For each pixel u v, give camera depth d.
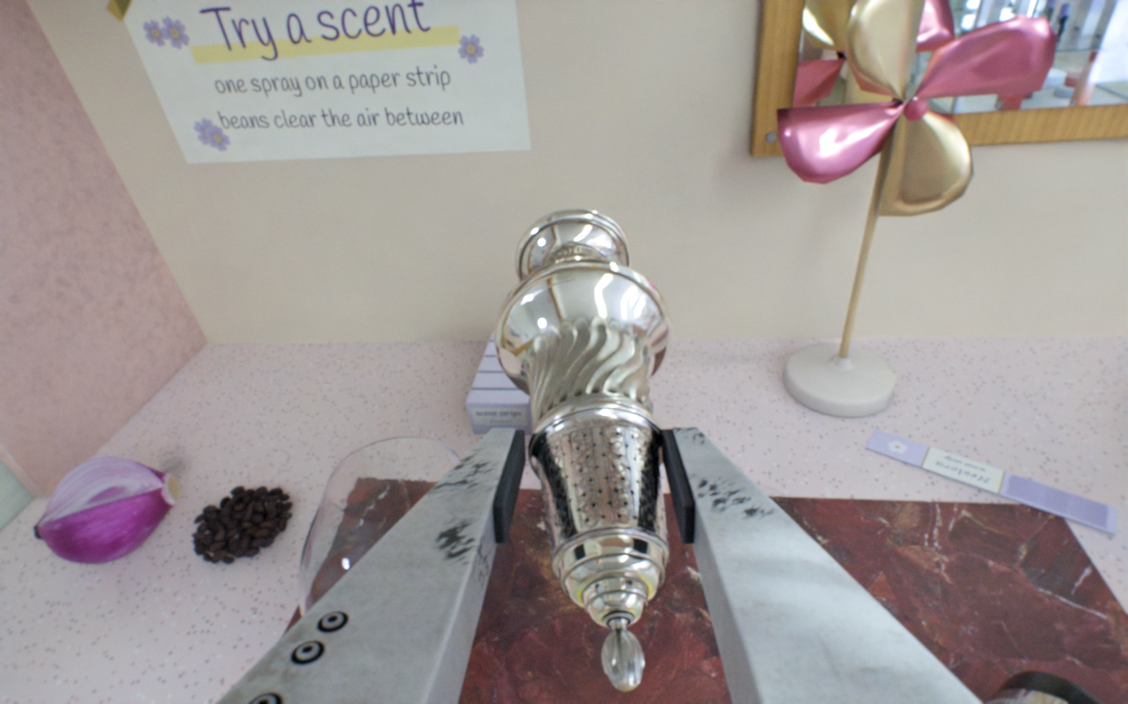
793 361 0.499
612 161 0.478
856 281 0.438
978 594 0.341
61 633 0.378
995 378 0.485
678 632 0.339
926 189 0.377
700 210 0.493
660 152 0.469
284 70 0.467
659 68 0.434
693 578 0.365
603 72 0.440
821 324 0.541
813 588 0.079
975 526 0.376
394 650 0.070
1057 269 0.485
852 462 0.429
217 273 0.589
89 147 0.510
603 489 0.114
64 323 0.488
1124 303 0.495
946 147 0.359
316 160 0.508
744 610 0.075
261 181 0.525
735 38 0.417
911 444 0.435
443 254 0.546
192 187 0.537
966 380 0.486
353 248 0.554
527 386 0.163
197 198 0.543
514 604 0.363
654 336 0.156
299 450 0.494
